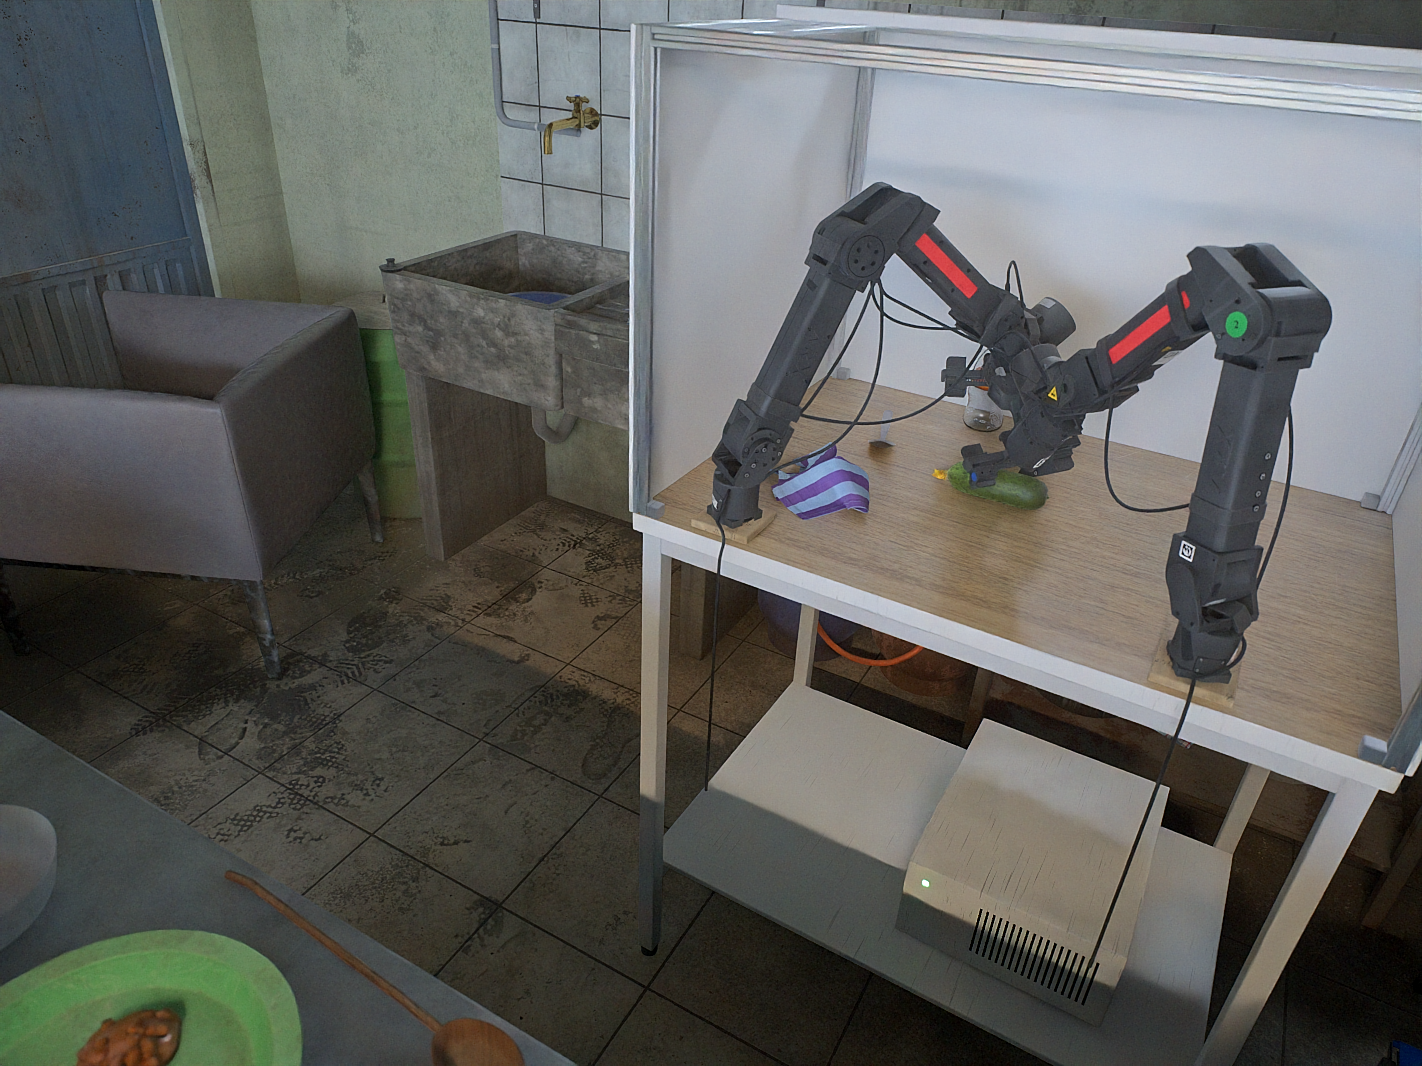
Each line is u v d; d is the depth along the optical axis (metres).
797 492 1.356
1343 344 1.369
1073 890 1.458
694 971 1.746
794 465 1.458
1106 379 1.084
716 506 1.268
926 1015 1.693
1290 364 0.902
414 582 2.770
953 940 1.518
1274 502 1.426
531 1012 1.664
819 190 1.529
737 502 1.251
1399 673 1.079
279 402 2.222
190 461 2.069
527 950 1.767
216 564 2.201
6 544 2.226
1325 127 1.278
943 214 1.574
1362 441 1.406
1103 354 1.082
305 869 1.898
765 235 1.415
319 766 2.137
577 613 2.677
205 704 2.292
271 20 2.976
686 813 1.767
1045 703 2.194
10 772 0.946
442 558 2.864
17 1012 0.720
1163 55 1.335
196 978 0.758
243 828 1.978
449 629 2.587
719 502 1.261
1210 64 1.312
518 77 2.624
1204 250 0.921
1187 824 2.106
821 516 1.327
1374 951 1.848
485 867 1.922
